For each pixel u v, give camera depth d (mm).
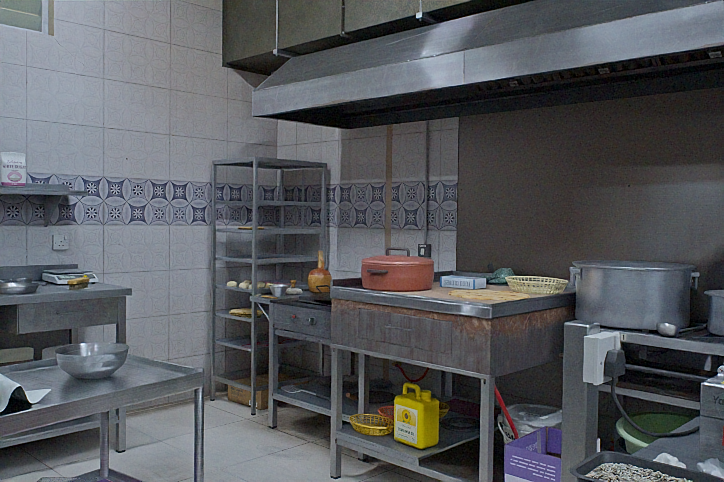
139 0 4355
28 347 3721
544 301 2958
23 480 3251
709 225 3055
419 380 4133
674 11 2397
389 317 3051
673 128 3159
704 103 3064
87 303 3491
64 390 1630
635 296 2794
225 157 4857
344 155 4680
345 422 4243
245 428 4095
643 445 2753
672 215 3167
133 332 4400
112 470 2006
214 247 4653
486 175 3874
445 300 2824
